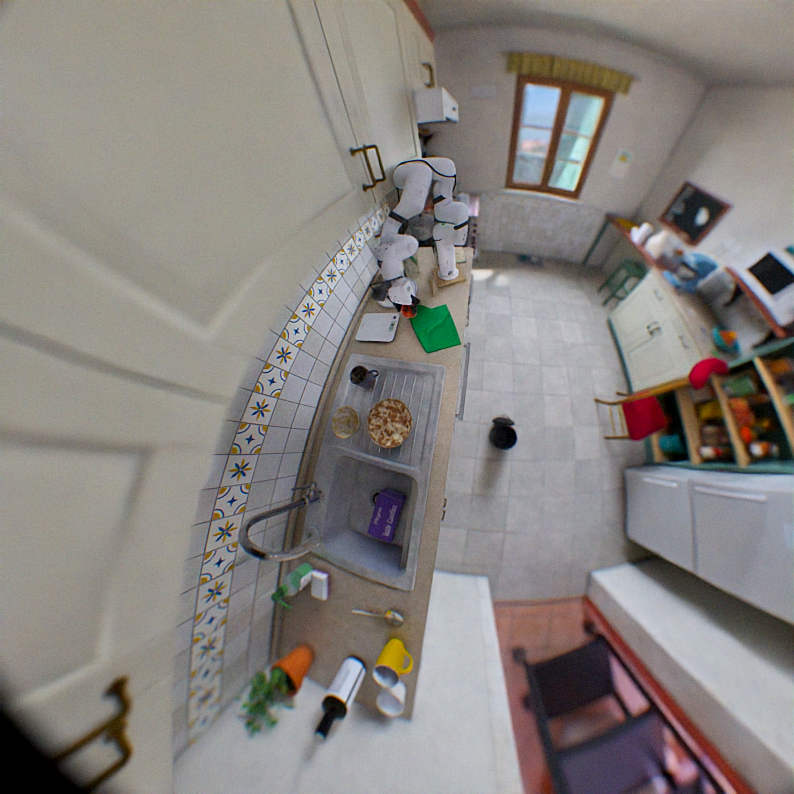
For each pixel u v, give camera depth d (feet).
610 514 2.869
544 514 3.193
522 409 4.701
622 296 6.348
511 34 1.587
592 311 6.332
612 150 3.454
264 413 1.269
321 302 2.062
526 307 6.549
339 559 1.141
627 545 2.309
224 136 0.249
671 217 3.425
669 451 2.878
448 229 2.377
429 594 0.993
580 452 3.893
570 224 6.331
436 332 2.686
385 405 2.139
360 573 1.075
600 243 6.679
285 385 1.558
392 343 2.645
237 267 0.484
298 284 0.830
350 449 1.876
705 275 2.497
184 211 0.237
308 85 0.421
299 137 0.536
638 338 4.224
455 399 2.182
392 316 2.840
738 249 1.705
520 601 2.041
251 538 0.781
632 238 4.368
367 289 3.152
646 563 1.829
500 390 5.034
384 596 0.956
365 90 0.770
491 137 4.144
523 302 6.681
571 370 5.163
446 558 2.787
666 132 2.284
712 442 1.915
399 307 2.383
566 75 2.115
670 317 3.099
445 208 2.102
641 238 4.029
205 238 0.330
